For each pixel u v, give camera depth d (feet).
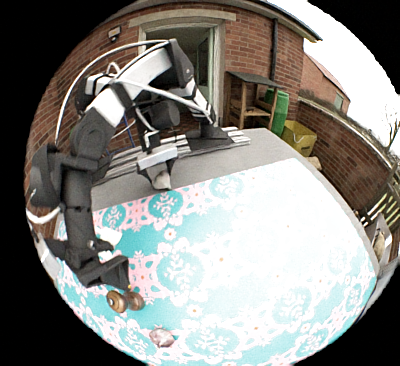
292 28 1.752
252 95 4.527
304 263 0.724
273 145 1.999
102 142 0.349
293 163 1.650
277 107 4.122
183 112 12.851
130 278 0.598
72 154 0.301
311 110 4.922
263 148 1.904
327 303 0.369
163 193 1.230
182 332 0.353
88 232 0.295
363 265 0.447
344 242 0.756
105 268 0.259
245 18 1.650
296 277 0.653
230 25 1.934
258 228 0.993
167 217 1.043
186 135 1.838
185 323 0.421
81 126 0.229
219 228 0.996
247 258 0.815
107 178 1.321
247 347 0.247
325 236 0.862
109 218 0.946
